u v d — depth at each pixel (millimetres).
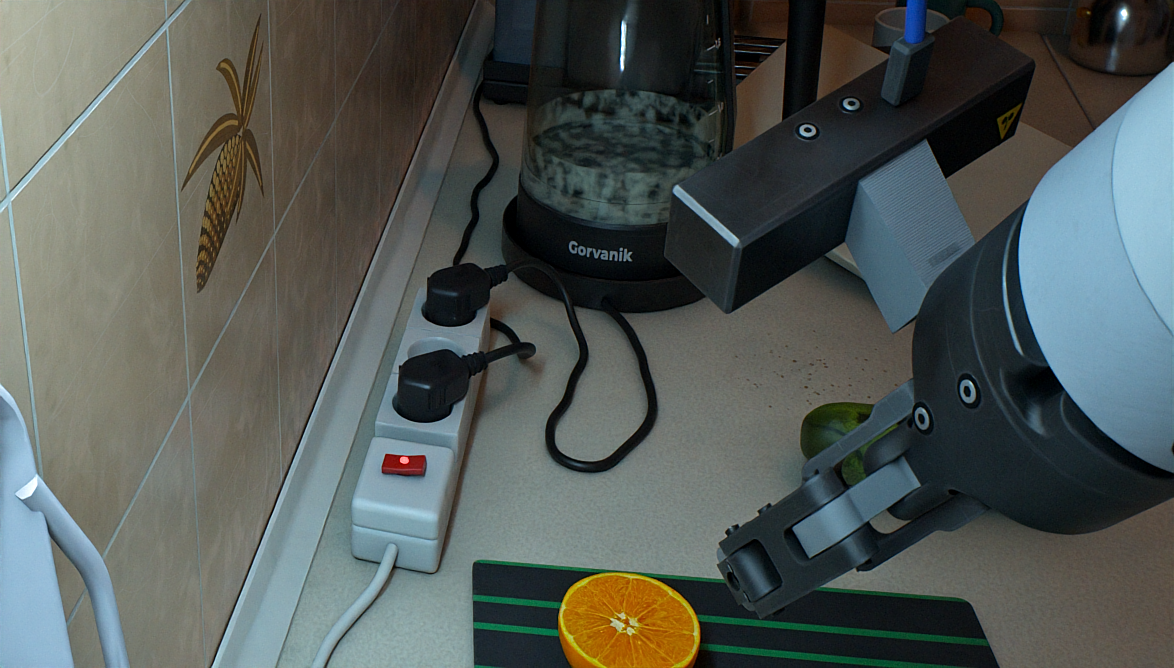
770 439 831
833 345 908
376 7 948
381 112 1003
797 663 672
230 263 651
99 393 498
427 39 1186
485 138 1234
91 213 475
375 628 731
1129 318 291
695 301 973
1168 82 286
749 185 393
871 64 1059
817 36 902
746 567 418
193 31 566
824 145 397
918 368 368
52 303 450
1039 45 1289
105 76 477
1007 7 1319
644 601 671
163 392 570
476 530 789
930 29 1197
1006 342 332
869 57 1064
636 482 810
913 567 725
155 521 575
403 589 754
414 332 900
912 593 709
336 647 722
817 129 401
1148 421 299
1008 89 401
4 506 397
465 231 1087
